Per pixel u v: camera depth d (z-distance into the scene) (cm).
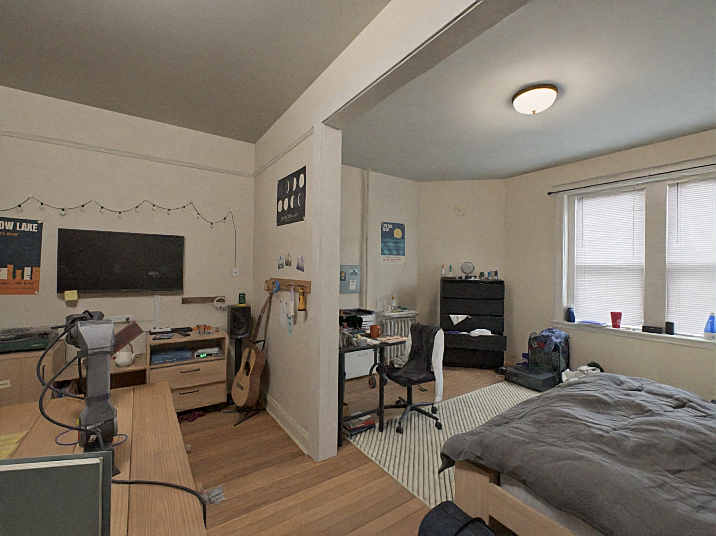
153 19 178.1
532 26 179.3
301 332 247.2
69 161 268.8
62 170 266.3
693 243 321.3
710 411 168.2
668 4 163.4
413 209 493.6
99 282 273.3
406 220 485.4
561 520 124.9
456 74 224.2
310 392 228.5
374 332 279.2
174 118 296.8
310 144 238.8
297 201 256.3
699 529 93.5
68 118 268.3
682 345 317.9
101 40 195.3
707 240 312.8
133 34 189.8
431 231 495.2
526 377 363.6
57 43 198.5
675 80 227.6
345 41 193.2
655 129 305.6
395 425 275.6
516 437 141.9
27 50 205.3
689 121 288.6
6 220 248.0
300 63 214.6
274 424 273.0
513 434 143.9
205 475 205.0
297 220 255.9
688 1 161.4
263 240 325.9
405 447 241.8
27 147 254.6
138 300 296.2
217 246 334.5
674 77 224.1
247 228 351.8
